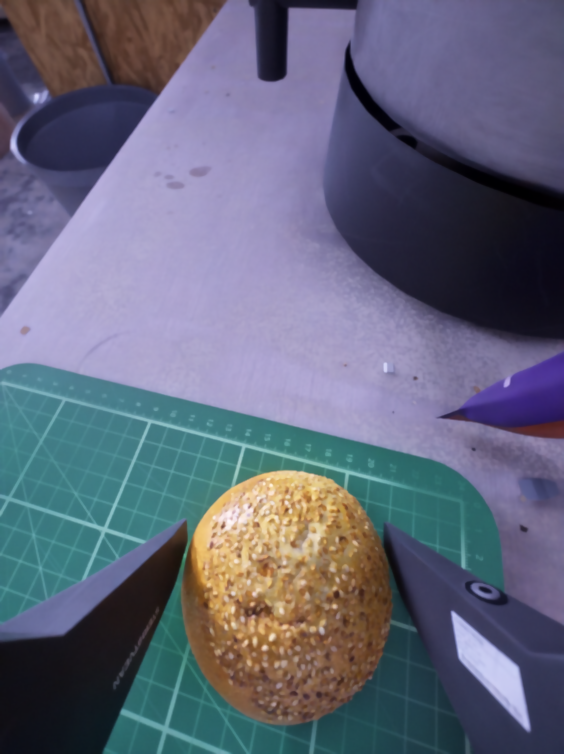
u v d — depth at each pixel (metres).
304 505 0.097
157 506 0.127
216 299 0.177
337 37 0.324
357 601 0.083
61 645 0.056
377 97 0.118
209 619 0.086
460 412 0.123
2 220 1.586
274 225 0.202
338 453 0.133
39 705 0.052
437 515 0.121
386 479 0.128
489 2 0.077
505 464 0.132
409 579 0.088
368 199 0.142
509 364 0.152
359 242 0.161
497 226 0.107
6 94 1.955
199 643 0.087
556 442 0.135
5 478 0.134
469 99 0.091
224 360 0.159
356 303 0.172
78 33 0.896
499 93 0.085
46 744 0.053
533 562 0.116
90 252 0.198
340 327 0.166
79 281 0.187
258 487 0.105
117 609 0.071
